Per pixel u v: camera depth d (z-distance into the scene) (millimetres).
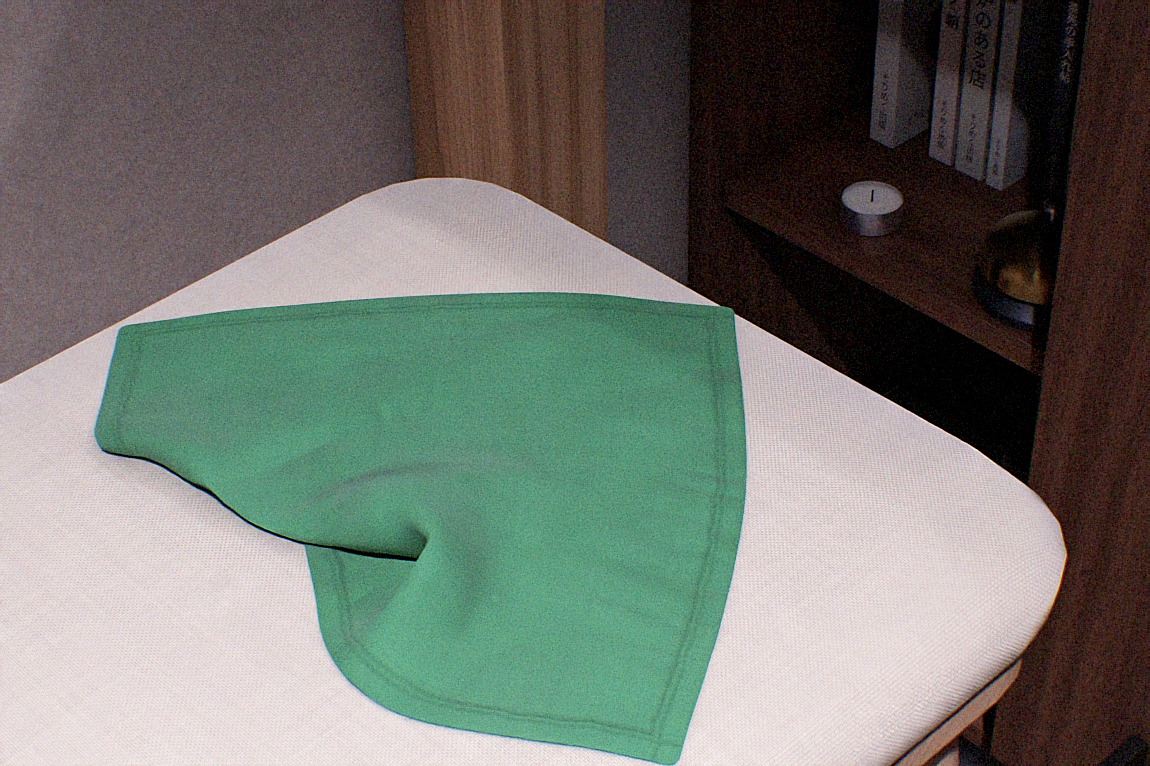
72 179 1060
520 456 746
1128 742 1242
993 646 700
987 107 1359
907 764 711
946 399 1698
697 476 738
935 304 1300
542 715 654
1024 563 716
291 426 759
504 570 699
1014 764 1343
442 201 881
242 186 1140
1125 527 1181
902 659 680
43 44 1013
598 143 1201
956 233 1346
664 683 664
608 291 828
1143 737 1244
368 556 710
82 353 809
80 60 1032
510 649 676
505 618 686
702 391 775
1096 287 1120
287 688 666
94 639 685
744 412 767
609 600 692
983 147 1377
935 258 1326
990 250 1272
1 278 1056
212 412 767
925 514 726
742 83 1367
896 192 1358
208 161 1116
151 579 706
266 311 818
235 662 676
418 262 843
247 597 698
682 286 835
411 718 656
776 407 770
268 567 708
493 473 724
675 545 711
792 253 1490
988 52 1339
